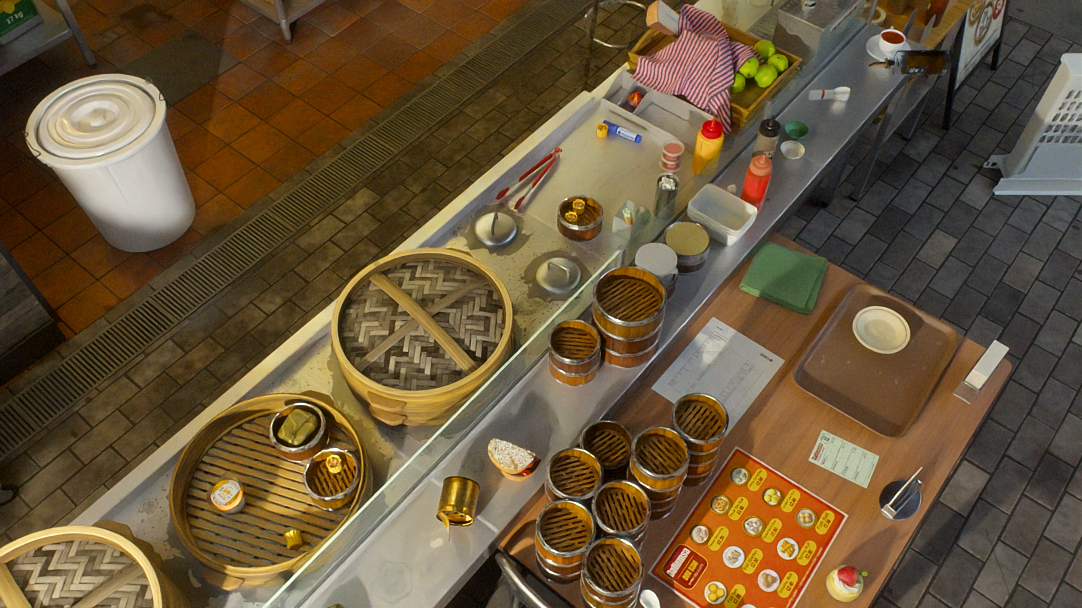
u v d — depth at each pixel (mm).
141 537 2029
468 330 2194
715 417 2069
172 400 3220
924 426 2277
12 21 4002
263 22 4507
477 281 2288
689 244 2416
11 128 4058
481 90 4197
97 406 3208
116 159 3171
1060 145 3613
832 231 3680
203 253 3622
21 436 3136
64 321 3426
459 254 2318
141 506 2073
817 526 2121
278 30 4468
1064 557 2866
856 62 2993
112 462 3077
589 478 2134
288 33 4343
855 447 2243
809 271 2547
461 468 2126
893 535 2108
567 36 4430
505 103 4144
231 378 3274
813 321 2470
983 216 3723
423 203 3779
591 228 2499
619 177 2685
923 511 2143
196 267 3578
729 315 2483
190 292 3518
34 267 3582
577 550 1905
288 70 4287
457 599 2796
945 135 4010
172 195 3513
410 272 2310
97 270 3572
